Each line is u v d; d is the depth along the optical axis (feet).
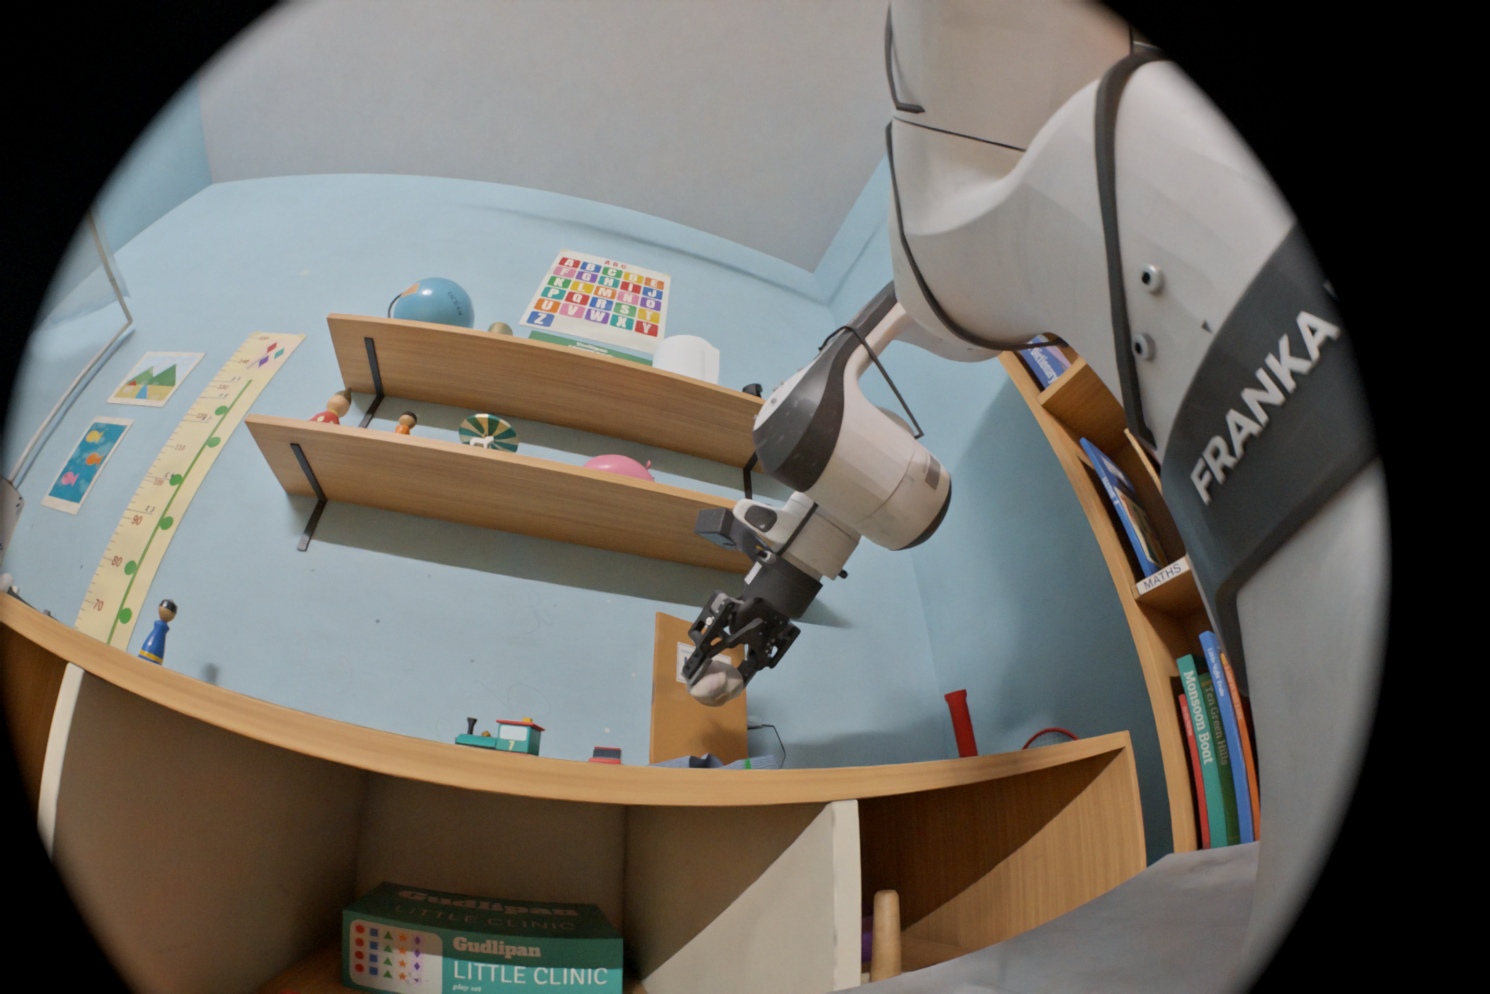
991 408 3.051
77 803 0.243
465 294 2.771
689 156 4.901
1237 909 0.196
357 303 3.104
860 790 0.708
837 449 1.022
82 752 0.282
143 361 2.001
